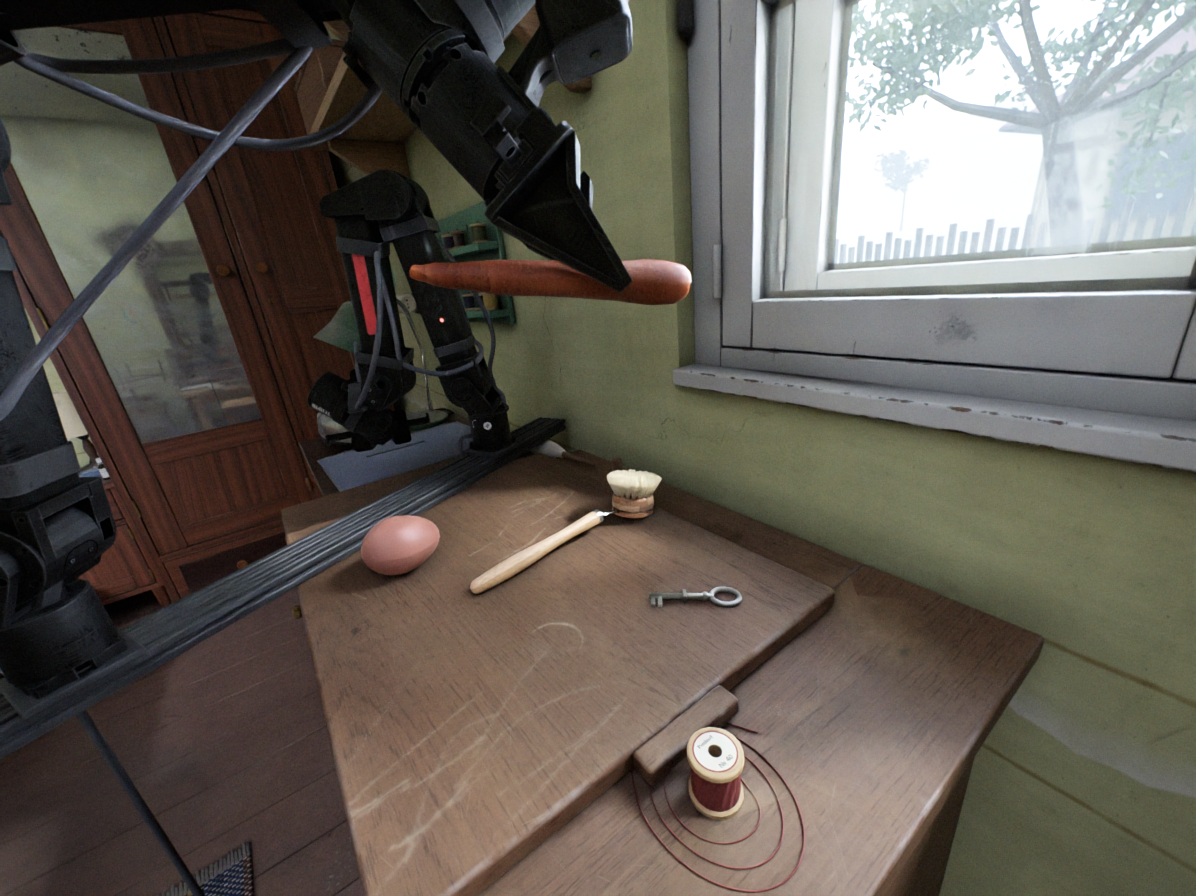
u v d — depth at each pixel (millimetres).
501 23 274
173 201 296
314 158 1571
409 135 1145
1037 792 430
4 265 298
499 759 294
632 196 622
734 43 489
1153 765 359
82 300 293
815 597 403
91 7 258
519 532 556
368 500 783
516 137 263
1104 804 391
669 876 245
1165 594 328
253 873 960
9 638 332
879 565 491
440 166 1063
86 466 1755
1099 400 348
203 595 460
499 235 919
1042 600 386
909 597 418
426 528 494
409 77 262
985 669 342
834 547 527
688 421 657
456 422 1267
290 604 1808
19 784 1202
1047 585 380
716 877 243
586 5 248
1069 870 427
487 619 418
